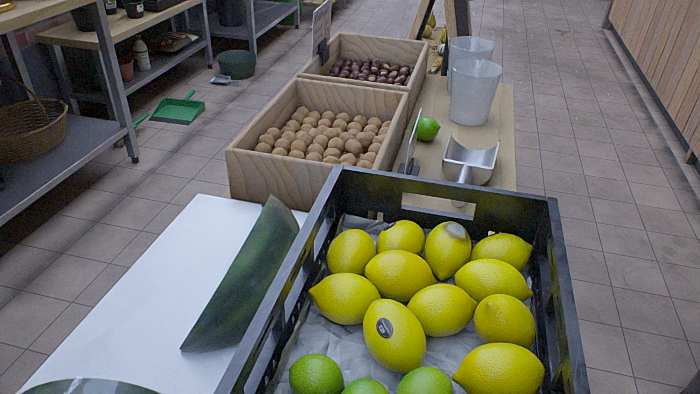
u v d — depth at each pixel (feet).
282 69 11.447
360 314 1.835
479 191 2.146
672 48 9.730
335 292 1.832
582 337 5.334
